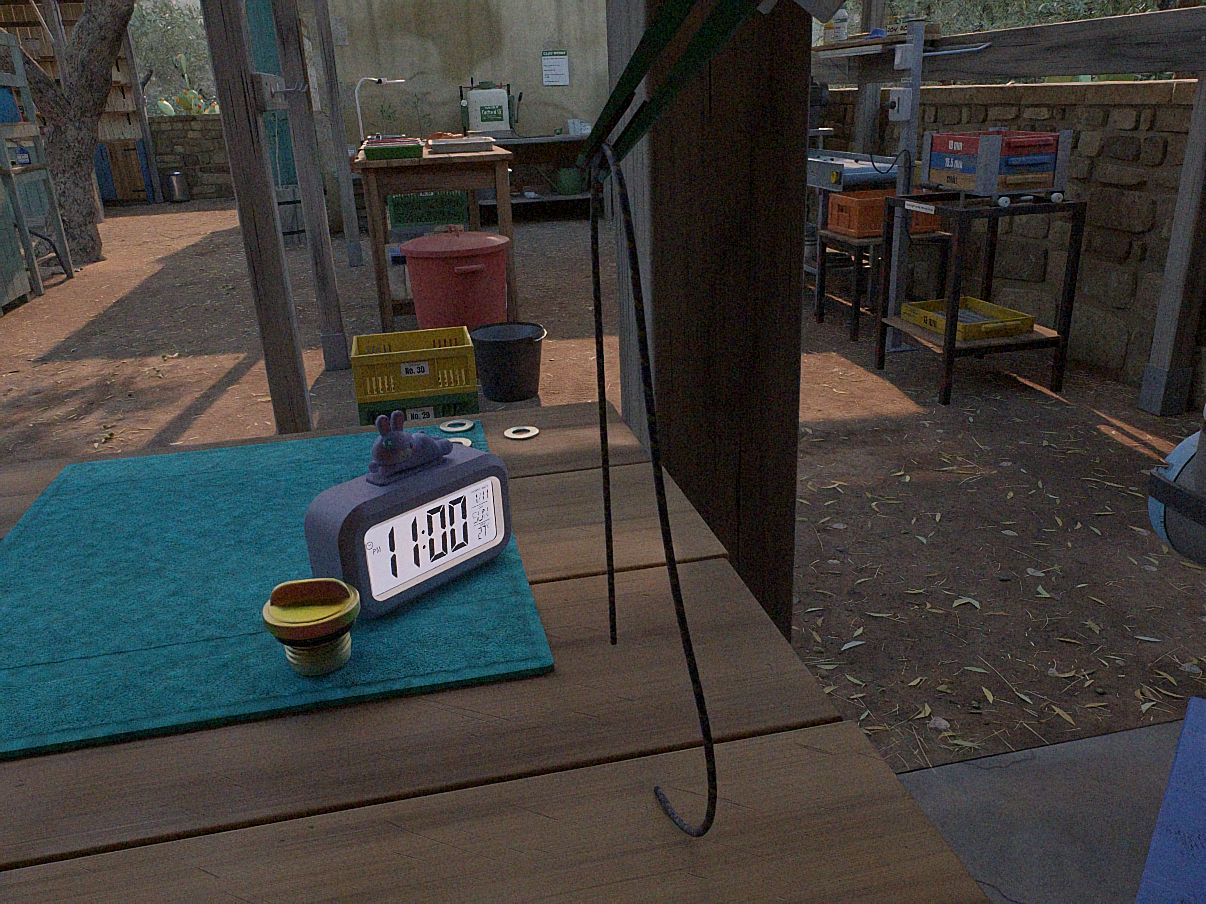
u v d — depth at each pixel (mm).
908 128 3777
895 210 3931
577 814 423
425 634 563
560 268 6363
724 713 487
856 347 4174
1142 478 2712
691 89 960
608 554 465
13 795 452
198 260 7422
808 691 501
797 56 971
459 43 8446
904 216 3904
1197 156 2909
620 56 1036
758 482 1136
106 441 3415
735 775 442
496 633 561
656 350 1051
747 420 1104
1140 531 2398
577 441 875
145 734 490
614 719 486
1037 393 3464
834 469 2873
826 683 1854
